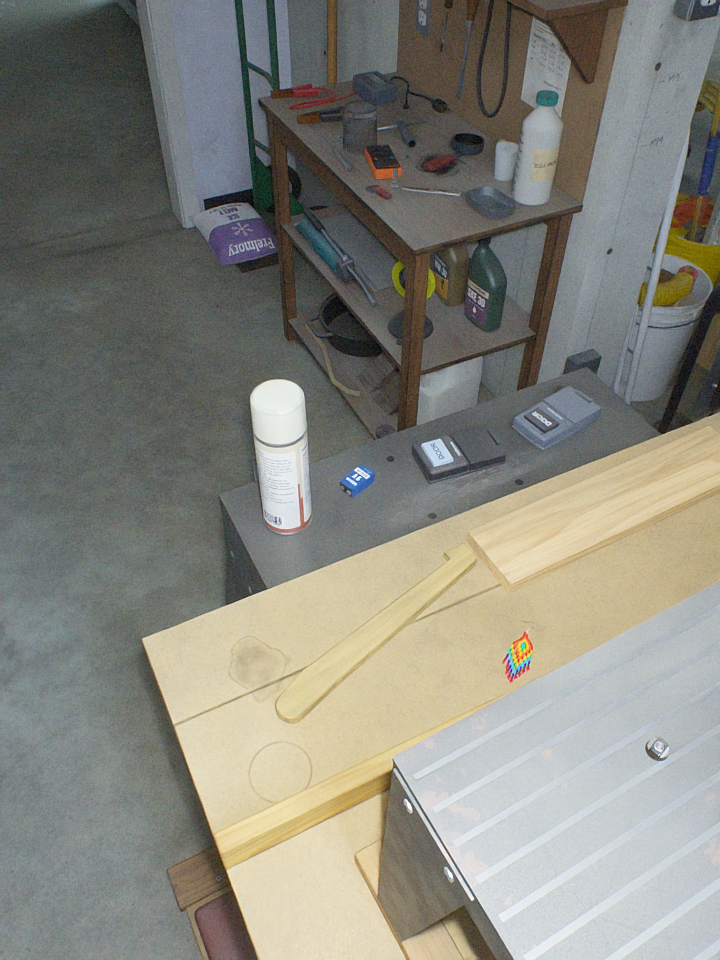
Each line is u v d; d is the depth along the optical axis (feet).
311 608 3.047
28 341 9.108
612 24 5.160
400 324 6.764
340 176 6.273
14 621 6.553
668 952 1.389
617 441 3.896
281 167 7.664
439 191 6.084
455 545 3.258
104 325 9.321
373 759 2.513
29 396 8.460
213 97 9.890
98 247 10.486
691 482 3.418
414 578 3.145
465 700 2.789
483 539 3.200
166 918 5.054
